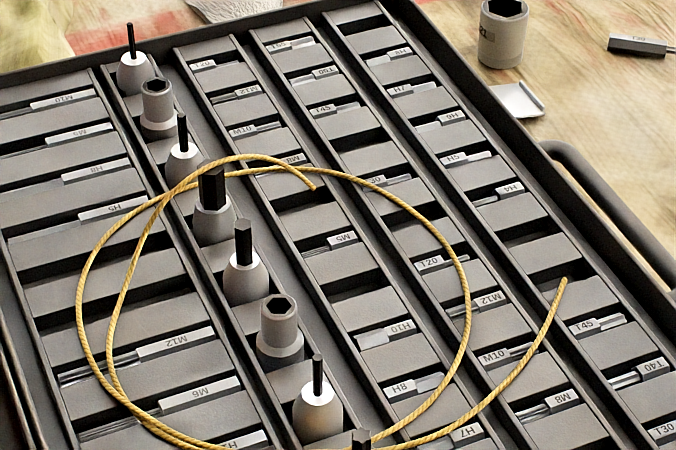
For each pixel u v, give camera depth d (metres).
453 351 0.624
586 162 0.721
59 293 0.636
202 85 0.760
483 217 0.679
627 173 0.767
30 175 0.700
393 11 0.837
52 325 0.632
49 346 0.610
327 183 0.697
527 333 0.620
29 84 0.759
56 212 0.679
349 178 0.697
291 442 0.573
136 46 0.776
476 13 0.890
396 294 0.638
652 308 0.639
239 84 0.762
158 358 0.606
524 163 0.726
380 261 0.653
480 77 0.754
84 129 0.729
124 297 0.640
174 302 0.632
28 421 0.604
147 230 0.635
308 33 0.803
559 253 0.660
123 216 0.677
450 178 0.701
